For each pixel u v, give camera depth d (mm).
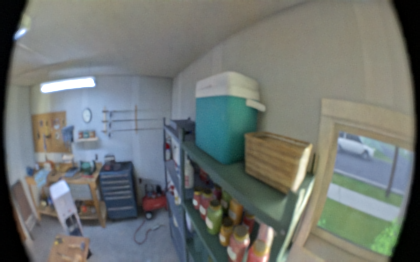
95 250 996
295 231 470
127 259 1195
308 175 417
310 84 436
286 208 217
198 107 750
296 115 515
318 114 410
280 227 224
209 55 1225
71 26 352
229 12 649
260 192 354
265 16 612
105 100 1824
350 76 249
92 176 1377
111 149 1985
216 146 594
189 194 996
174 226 1542
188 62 1660
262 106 619
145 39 941
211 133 629
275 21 558
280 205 286
